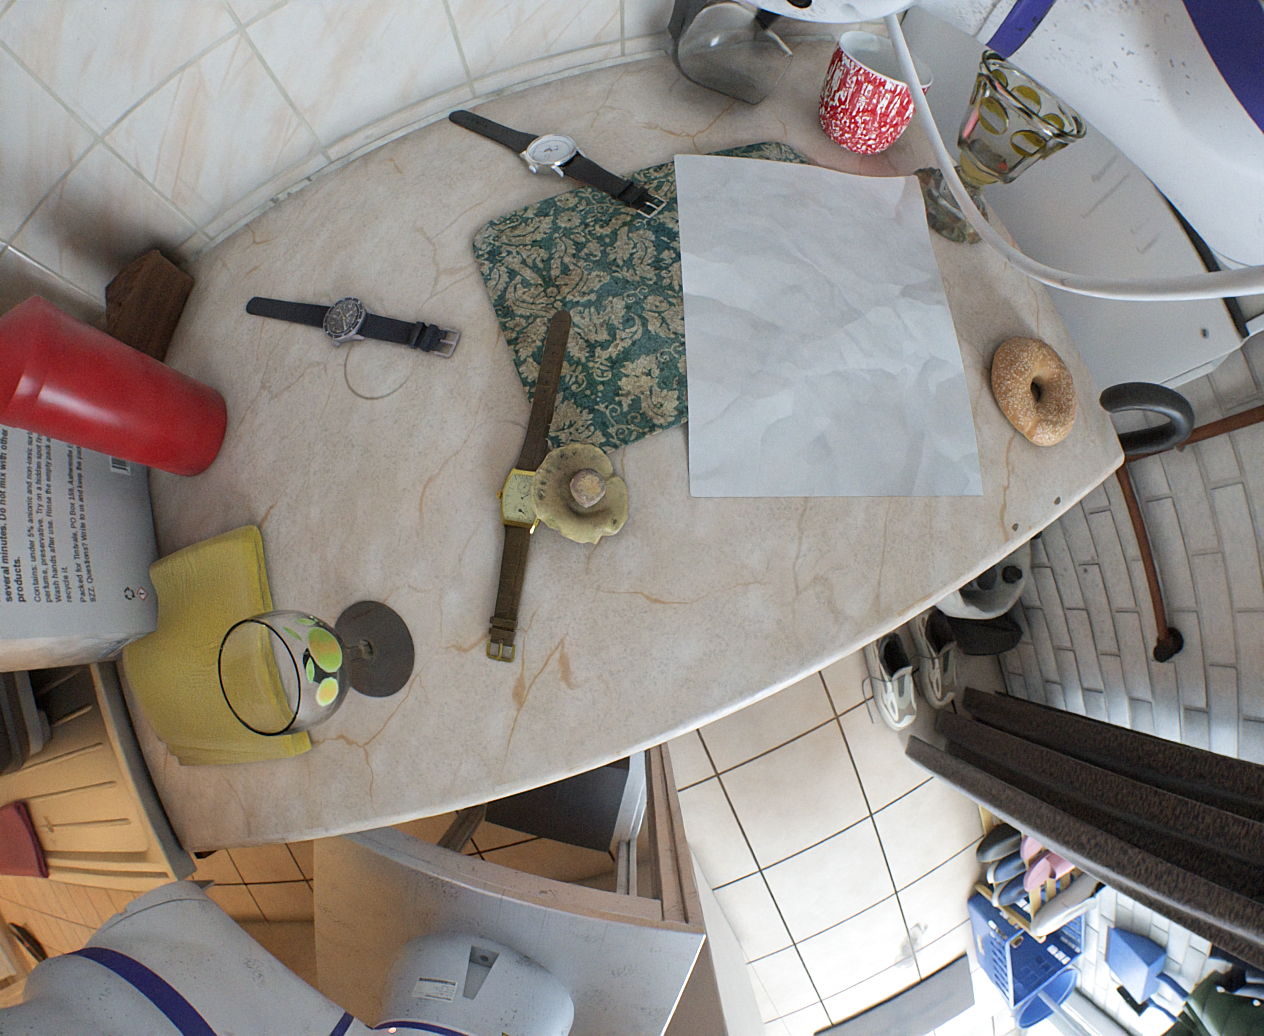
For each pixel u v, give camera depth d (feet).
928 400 0.991
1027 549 2.858
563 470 0.908
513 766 0.881
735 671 0.909
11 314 0.370
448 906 1.110
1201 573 1.466
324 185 1.122
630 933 1.098
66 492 0.666
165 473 0.986
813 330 1.000
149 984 0.290
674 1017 1.625
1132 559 2.000
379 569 0.944
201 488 0.977
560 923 1.105
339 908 1.093
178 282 1.013
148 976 0.306
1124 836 1.384
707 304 1.010
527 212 1.059
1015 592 2.811
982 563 0.934
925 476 0.963
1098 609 2.349
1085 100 0.235
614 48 1.134
